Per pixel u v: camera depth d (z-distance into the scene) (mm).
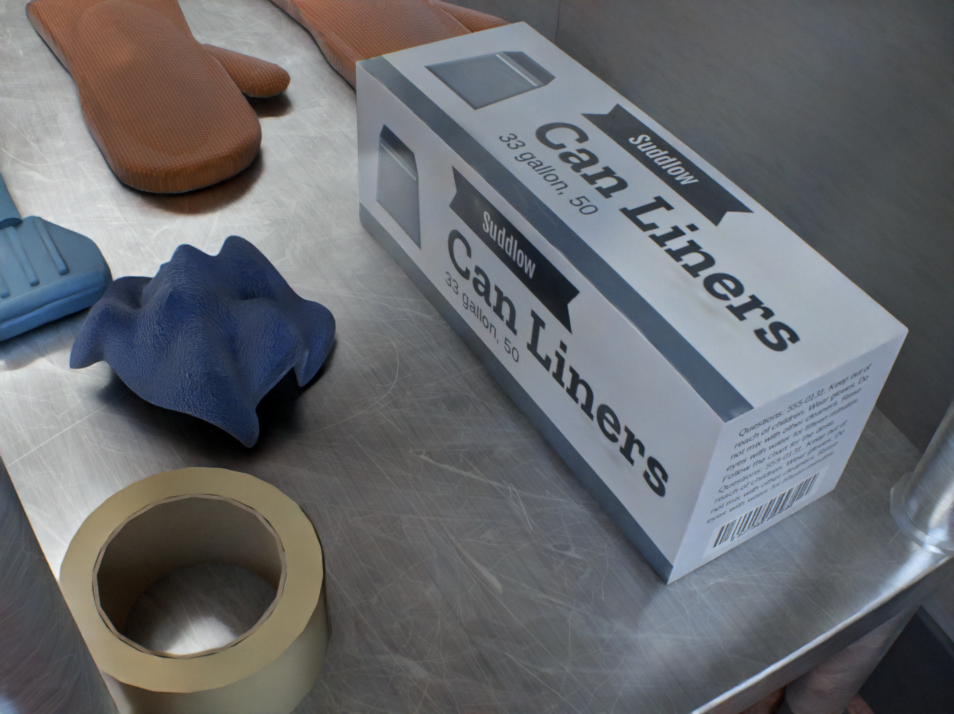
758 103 592
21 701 192
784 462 431
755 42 574
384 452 507
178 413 520
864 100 515
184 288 502
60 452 501
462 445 511
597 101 525
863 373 417
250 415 496
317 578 401
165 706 374
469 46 561
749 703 446
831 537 476
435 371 544
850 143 536
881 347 410
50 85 741
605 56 714
